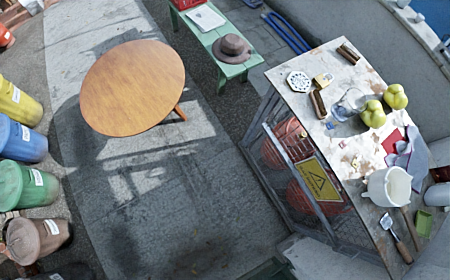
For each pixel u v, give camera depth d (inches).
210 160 60.75
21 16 91.39
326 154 20.62
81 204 56.70
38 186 48.34
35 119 63.81
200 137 63.04
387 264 16.32
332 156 20.53
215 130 63.67
